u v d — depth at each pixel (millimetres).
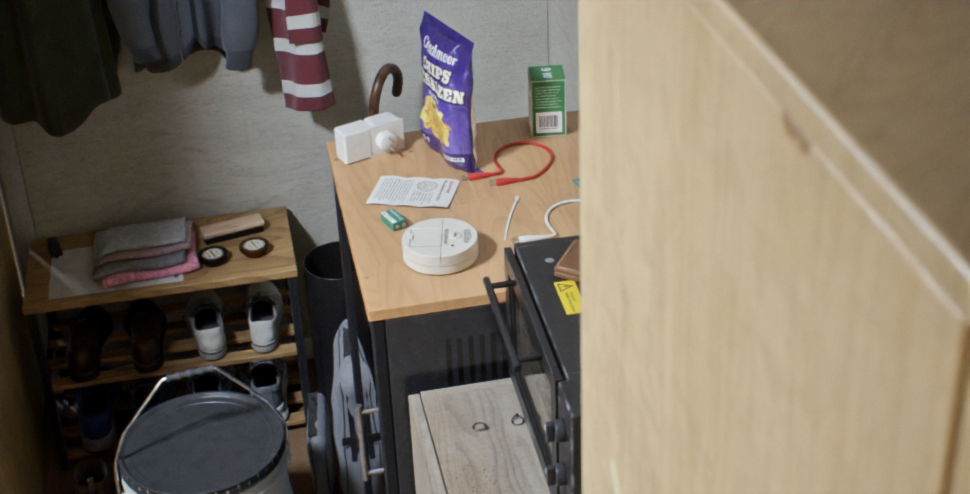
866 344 527
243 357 3487
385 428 2457
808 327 581
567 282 2182
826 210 547
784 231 593
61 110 3245
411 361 2400
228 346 3823
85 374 3405
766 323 629
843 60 568
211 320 3592
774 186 597
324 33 3464
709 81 661
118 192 3550
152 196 3574
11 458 3052
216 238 3491
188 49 3291
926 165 494
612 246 881
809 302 576
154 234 3449
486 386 2407
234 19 3229
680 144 717
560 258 2241
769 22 601
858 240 522
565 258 2207
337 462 3515
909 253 476
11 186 3486
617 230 863
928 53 570
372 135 2758
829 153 529
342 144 2741
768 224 610
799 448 610
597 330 951
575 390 1956
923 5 611
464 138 2682
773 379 630
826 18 603
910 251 475
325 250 3525
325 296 3410
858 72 558
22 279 3624
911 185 483
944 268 453
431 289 2383
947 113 526
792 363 604
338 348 3266
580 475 1961
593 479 1025
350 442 3245
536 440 2201
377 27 3485
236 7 3221
